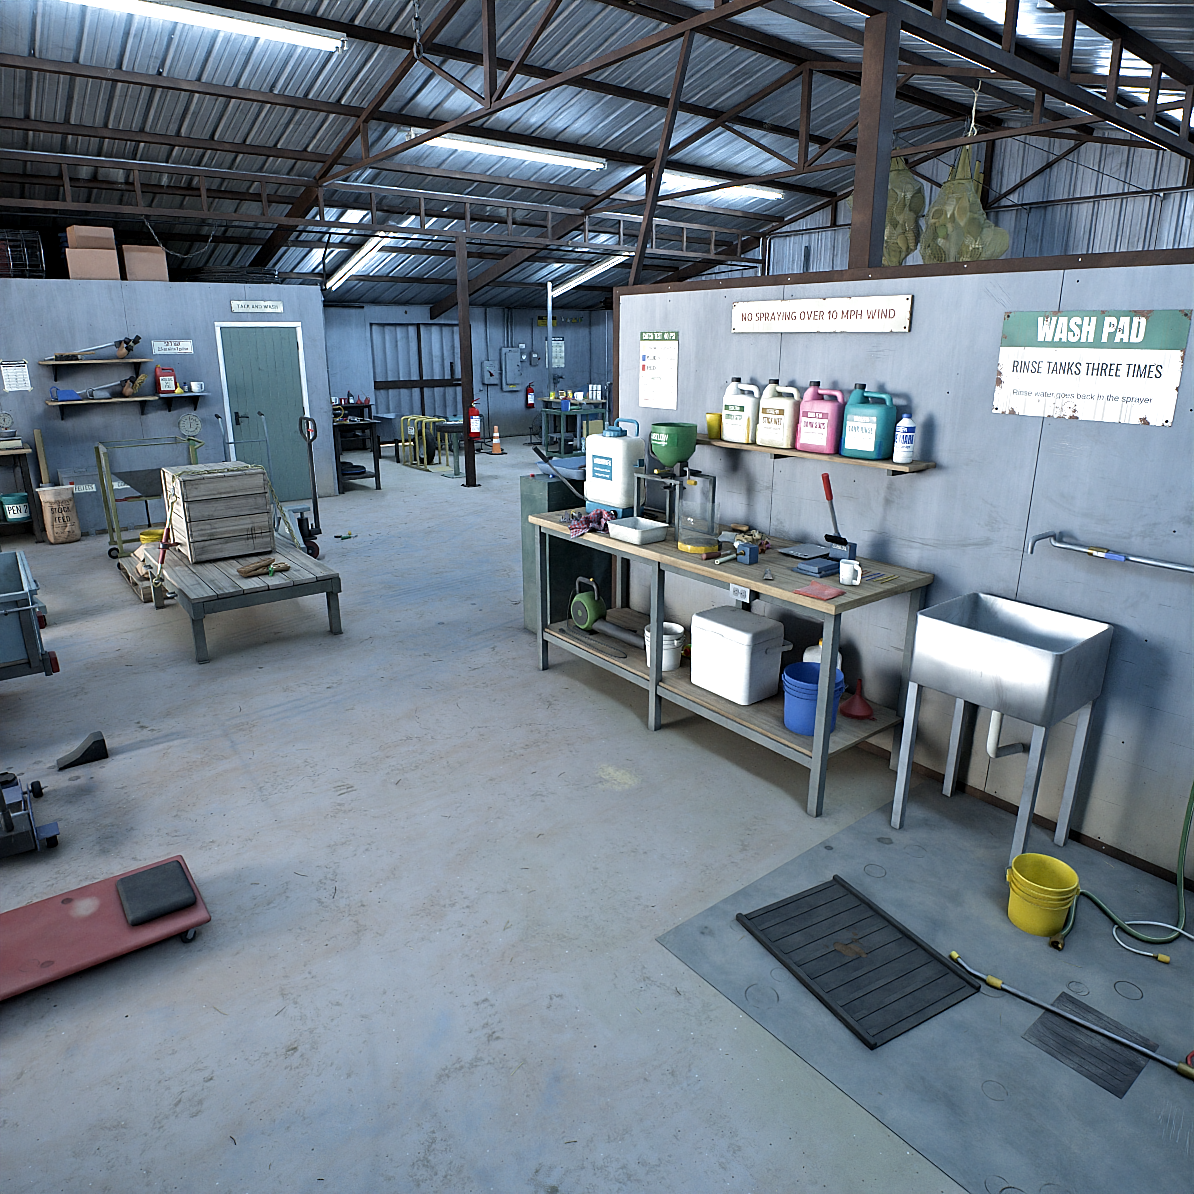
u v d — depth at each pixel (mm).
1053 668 2523
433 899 2729
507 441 15379
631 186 10474
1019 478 2955
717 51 7473
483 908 2686
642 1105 1977
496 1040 2168
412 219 10463
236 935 2549
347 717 4063
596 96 7999
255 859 2933
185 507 5115
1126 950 2464
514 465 12377
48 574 6580
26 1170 1782
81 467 7795
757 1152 1854
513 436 16196
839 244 11933
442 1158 1840
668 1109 1966
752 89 8311
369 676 4564
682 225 11734
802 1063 2093
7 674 3644
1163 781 2743
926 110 9382
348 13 6101
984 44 3464
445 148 8619
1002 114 9419
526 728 3952
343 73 6902
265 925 2596
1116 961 2420
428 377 14964
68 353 7649
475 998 2310
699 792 3388
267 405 9208
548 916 2650
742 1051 2132
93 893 2590
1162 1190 1735
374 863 2918
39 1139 1857
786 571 3332
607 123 8610
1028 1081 2022
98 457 6801
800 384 3652
